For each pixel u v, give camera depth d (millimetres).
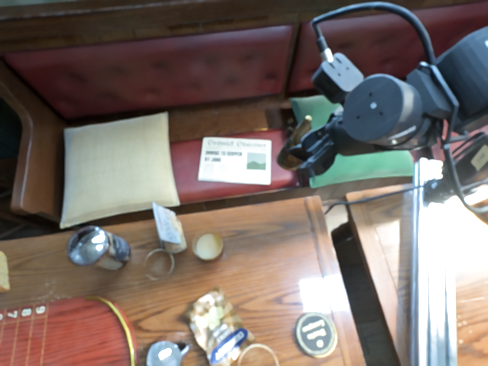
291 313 674
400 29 950
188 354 641
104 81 967
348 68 332
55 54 860
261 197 1264
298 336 647
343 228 961
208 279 702
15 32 791
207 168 1119
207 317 665
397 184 1398
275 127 1252
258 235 743
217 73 1012
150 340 652
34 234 1489
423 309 641
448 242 698
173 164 1134
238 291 691
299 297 687
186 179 1110
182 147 1161
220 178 1103
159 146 1044
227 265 714
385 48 1028
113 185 964
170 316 670
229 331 633
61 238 739
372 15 916
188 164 1135
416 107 245
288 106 1294
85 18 782
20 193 876
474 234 747
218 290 688
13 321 648
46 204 979
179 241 647
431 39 1021
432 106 246
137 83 998
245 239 739
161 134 1080
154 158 1014
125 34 858
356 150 349
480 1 939
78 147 1023
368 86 259
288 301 683
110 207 968
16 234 1489
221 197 1125
